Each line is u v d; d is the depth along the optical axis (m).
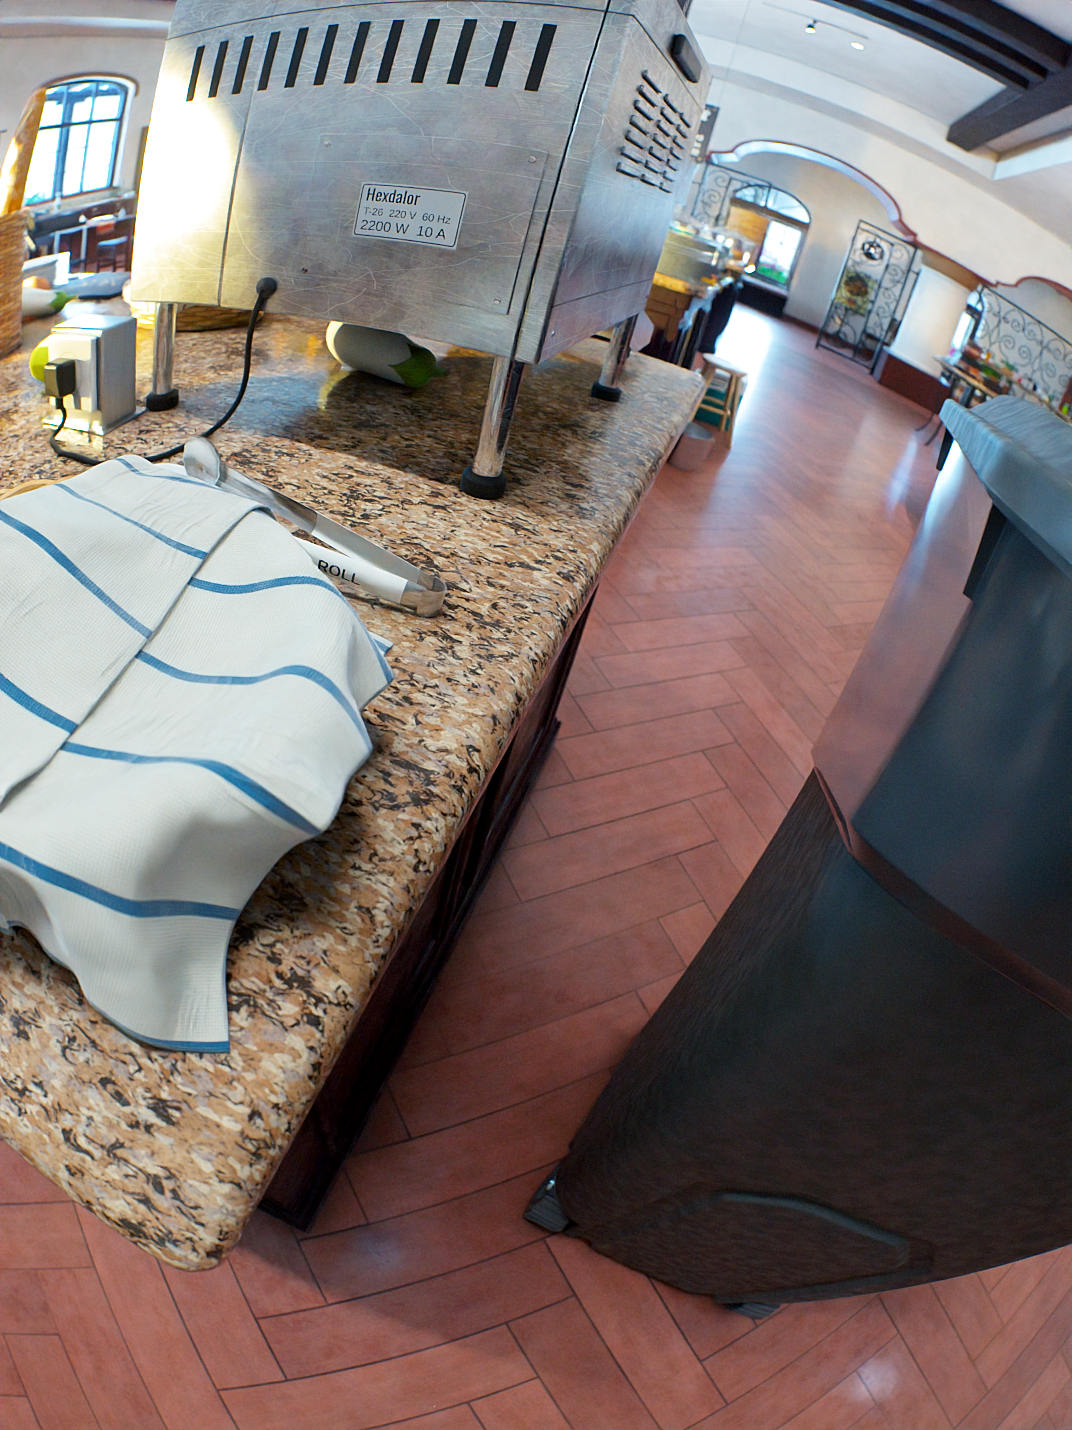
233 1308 0.709
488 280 0.430
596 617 2.098
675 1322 0.820
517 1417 0.658
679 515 2.727
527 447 0.667
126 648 0.259
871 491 3.733
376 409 0.675
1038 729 0.218
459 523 0.536
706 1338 0.796
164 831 0.211
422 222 0.408
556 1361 0.750
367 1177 0.945
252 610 0.303
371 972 0.293
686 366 3.426
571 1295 0.848
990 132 3.309
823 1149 0.427
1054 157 2.794
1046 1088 0.287
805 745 1.904
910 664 0.379
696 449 2.999
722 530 2.727
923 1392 0.654
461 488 0.574
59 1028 0.221
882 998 0.329
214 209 0.431
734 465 3.330
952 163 4.656
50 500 0.265
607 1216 0.737
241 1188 0.207
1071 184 2.983
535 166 0.358
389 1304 0.786
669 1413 0.677
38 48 2.841
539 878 1.435
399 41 0.299
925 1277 0.479
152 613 0.281
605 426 0.759
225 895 0.250
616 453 0.705
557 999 1.254
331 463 0.572
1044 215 4.398
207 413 0.618
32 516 0.245
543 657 0.456
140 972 0.212
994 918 0.252
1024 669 0.223
